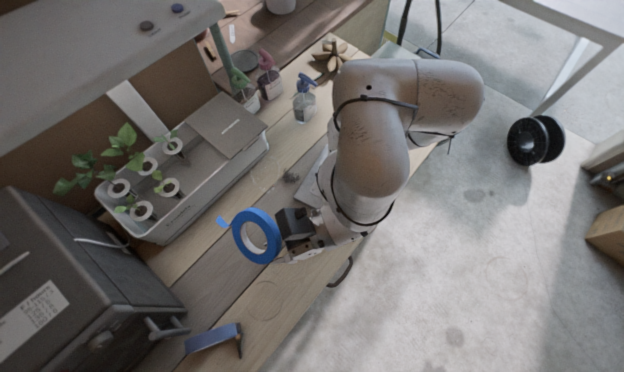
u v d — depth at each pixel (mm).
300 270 664
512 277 1525
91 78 342
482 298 1475
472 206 1694
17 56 352
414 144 467
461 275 1522
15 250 425
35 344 376
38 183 574
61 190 515
